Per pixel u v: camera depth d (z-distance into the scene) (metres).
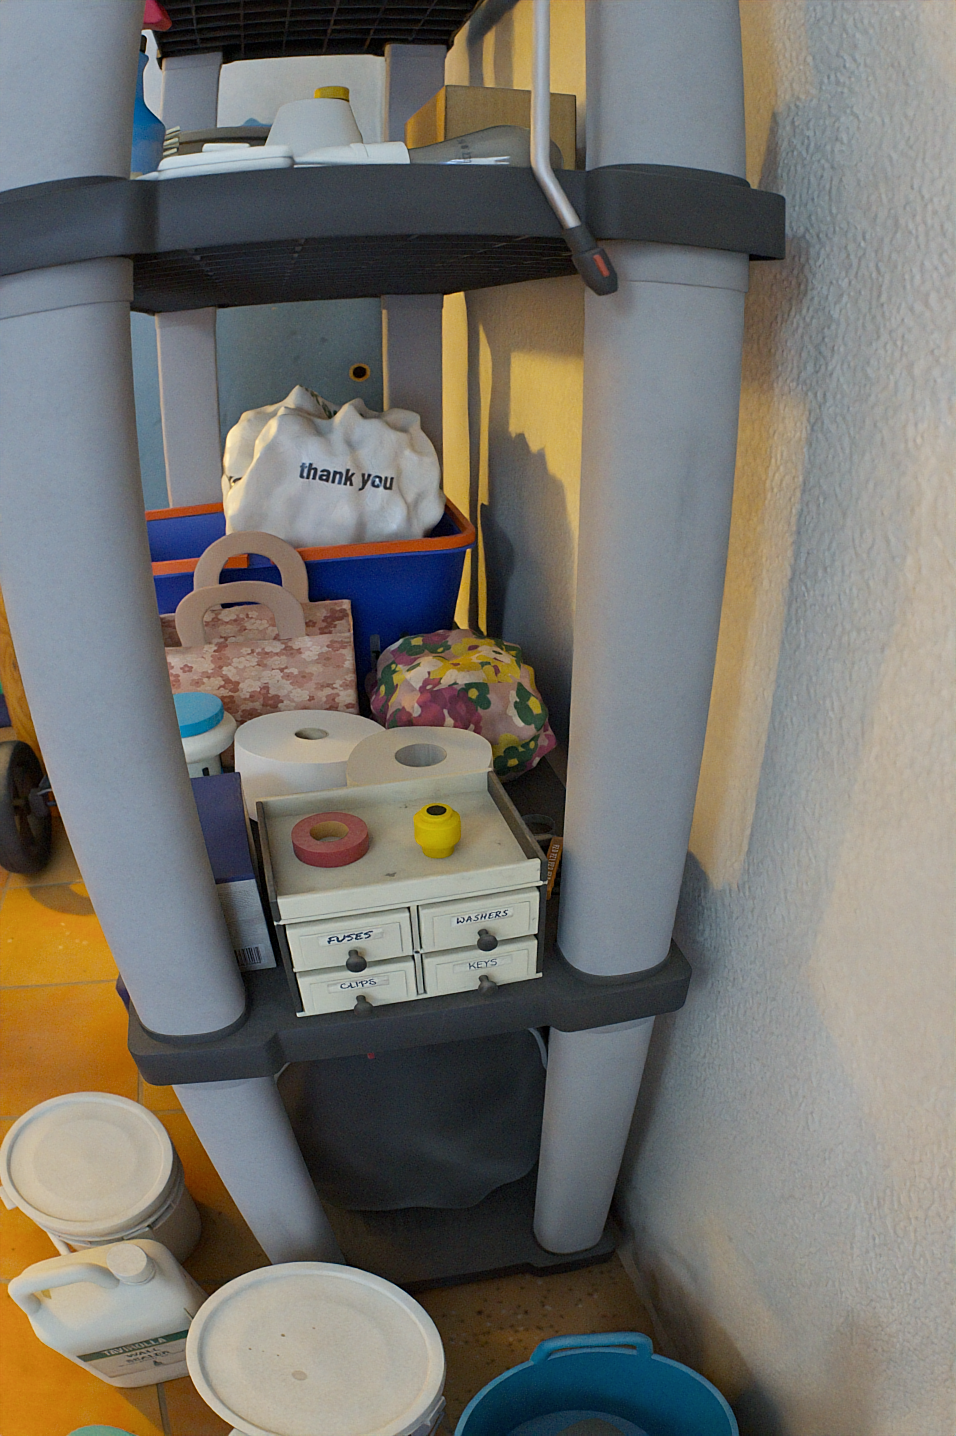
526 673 0.835
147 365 1.512
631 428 0.410
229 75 1.449
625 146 0.330
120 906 0.476
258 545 0.876
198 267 0.445
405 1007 0.587
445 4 0.686
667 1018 0.768
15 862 1.530
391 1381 0.576
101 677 0.403
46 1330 0.601
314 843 0.576
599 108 0.329
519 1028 0.616
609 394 0.408
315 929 0.529
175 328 0.994
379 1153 0.828
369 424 0.908
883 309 0.349
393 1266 0.865
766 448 0.489
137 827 0.451
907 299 0.328
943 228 0.287
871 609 0.417
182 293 0.663
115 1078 1.185
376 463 0.923
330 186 0.307
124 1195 0.802
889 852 0.429
